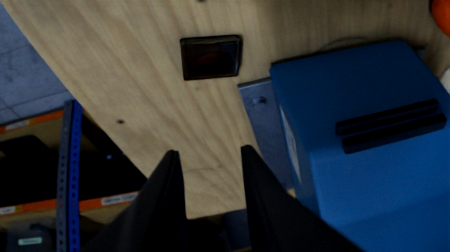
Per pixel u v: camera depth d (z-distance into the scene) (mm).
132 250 60
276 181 80
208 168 423
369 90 247
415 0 243
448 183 250
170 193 82
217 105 326
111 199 1131
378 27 267
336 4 243
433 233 252
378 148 224
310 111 246
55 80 1361
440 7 224
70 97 1460
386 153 227
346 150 219
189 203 502
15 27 1101
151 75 281
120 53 256
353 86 252
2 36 1119
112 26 234
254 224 82
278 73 275
